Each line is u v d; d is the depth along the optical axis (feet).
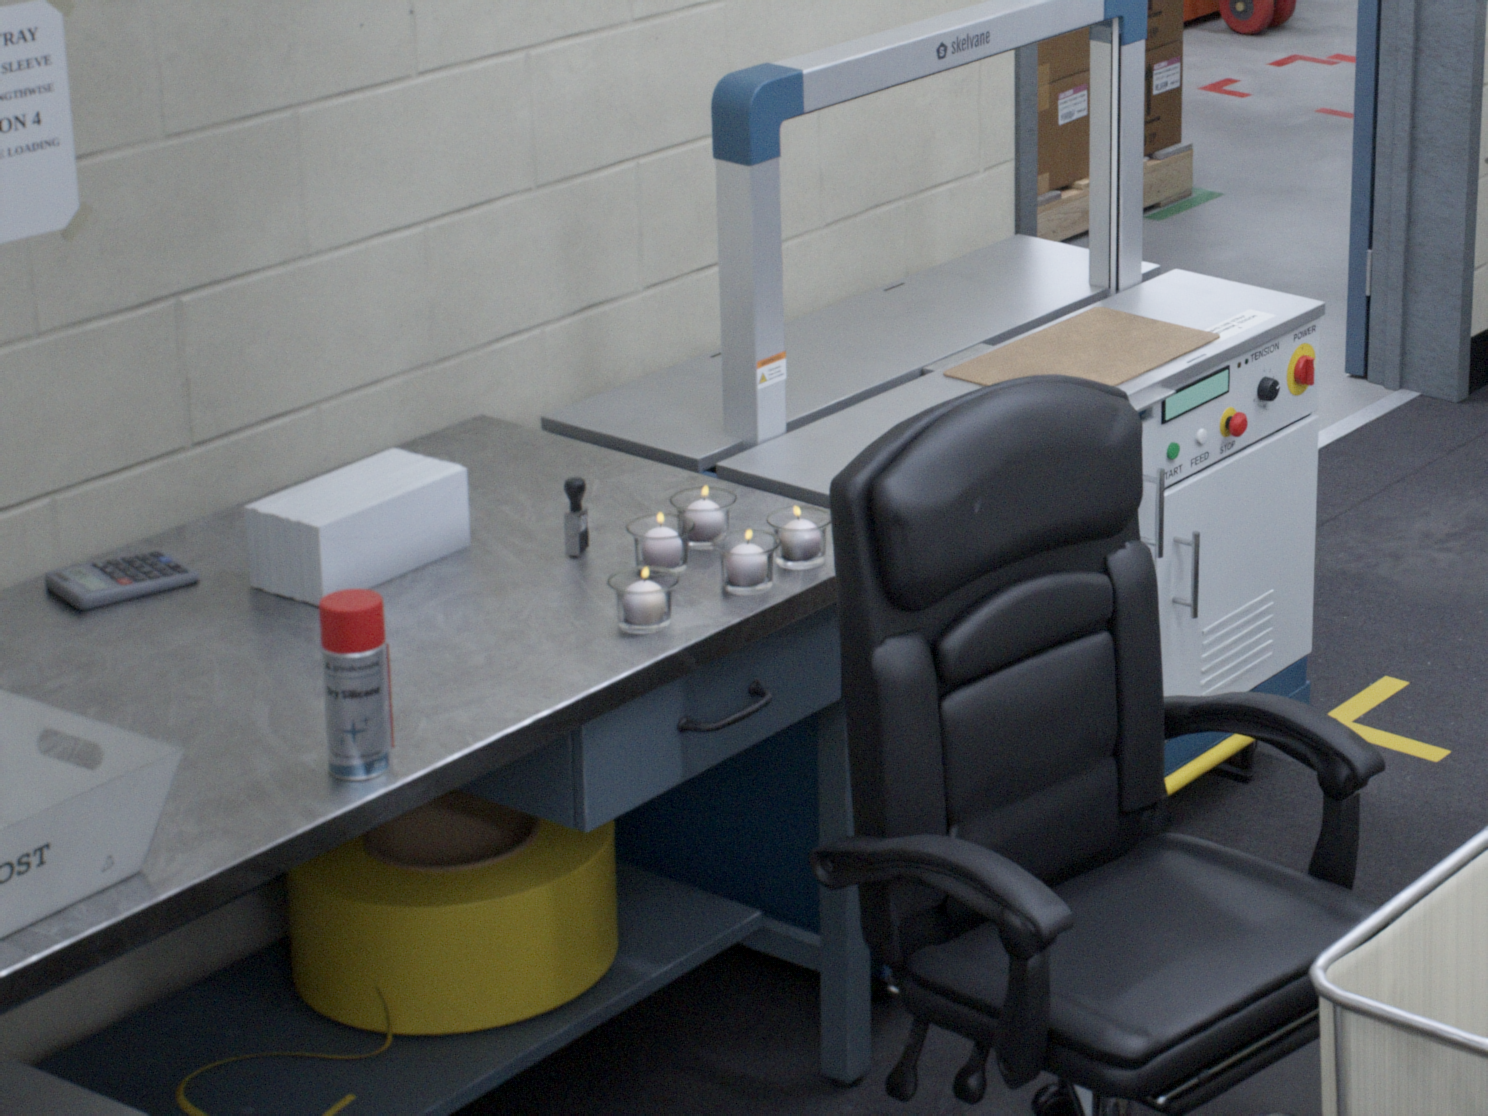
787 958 15.428
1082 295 17.836
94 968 14.347
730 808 15.953
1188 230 27.886
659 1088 15.404
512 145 15.801
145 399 14.338
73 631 13.525
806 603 14.139
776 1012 16.038
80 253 13.921
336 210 14.992
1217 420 17.228
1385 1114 10.596
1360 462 23.008
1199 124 30.964
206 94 14.283
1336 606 20.694
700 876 16.180
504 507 14.841
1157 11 27.977
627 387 16.306
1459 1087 10.411
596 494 15.012
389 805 12.345
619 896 15.519
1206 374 17.050
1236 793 18.286
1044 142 26.998
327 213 14.953
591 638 13.577
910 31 16.151
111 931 11.403
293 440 15.054
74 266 13.910
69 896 11.464
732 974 16.357
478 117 15.587
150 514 14.484
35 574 14.063
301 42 14.646
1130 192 17.818
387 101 15.112
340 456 15.302
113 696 12.984
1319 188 29.149
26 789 11.976
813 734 15.543
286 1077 14.059
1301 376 17.775
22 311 13.748
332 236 15.003
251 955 14.971
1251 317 17.578
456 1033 14.393
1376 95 23.927
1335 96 32.043
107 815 11.490
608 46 16.201
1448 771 18.615
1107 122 17.678
